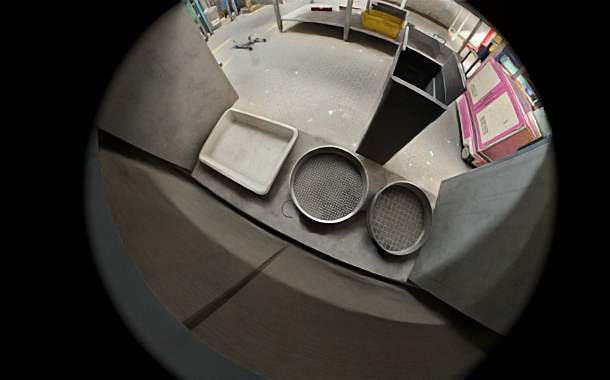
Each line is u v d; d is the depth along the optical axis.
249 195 0.637
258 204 0.630
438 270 0.421
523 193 0.174
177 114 0.428
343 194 0.637
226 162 0.660
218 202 0.649
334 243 0.603
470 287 0.250
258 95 0.934
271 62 1.007
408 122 0.380
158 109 0.326
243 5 1.396
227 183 0.646
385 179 0.648
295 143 0.677
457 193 0.492
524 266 0.109
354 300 0.327
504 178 0.258
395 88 0.293
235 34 1.183
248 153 0.666
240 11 1.460
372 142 0.573
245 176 0.647
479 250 0.284
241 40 1.128
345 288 0.391
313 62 0.996
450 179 0.572
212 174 0.655
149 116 0.301
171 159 0.496
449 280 0.345
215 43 1.168
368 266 0.584
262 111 0.906
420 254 0.577
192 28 0.230
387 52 1.051
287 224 0.616
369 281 0.545
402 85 0.274
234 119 0.702
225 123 0.675
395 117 0.389
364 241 0.603
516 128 0.329
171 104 0.374
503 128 0.430
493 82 0.432
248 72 0.990
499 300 0.135
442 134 0.886
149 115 0.299
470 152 0.738
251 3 1.367
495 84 0.419
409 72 0.409
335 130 0.876
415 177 0.827
